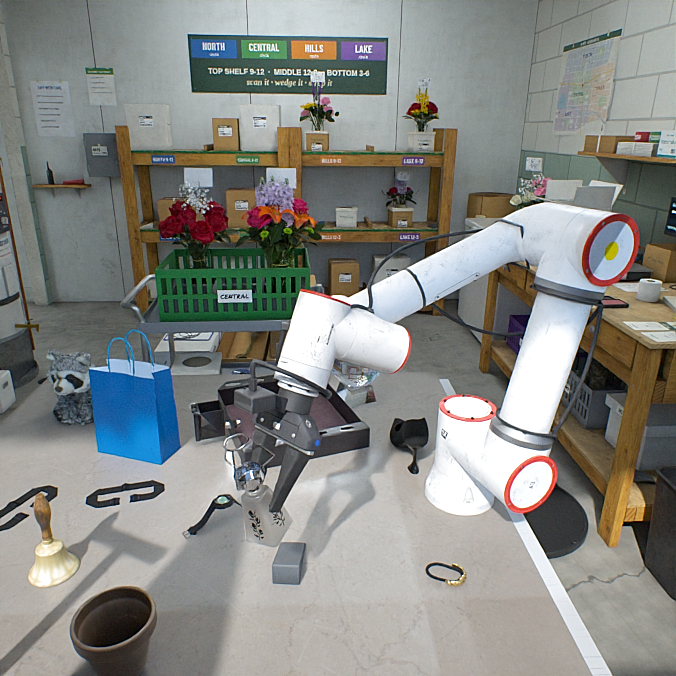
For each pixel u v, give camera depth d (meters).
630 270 2.574
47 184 4.717
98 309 4.942
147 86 4.552
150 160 4.321
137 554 1.042
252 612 0.919
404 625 0.898
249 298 2.005
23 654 0.843
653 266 2.635
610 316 2.108
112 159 4.593
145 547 1.059
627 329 1.975
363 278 5.214
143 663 0.807
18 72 4.468
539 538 2.193
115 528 1.108
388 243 5.111
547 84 4.340
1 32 4.304
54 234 4.927
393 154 4.397
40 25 4.362
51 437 1.430
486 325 3.621
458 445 1.100
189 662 0.832
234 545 1.066
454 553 1.053
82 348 4.072
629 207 3.257
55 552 0.972
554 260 0.918
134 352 4.009
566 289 0.908
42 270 4.933
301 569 1.001
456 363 3.871
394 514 1.156
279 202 1.945
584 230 0.873
